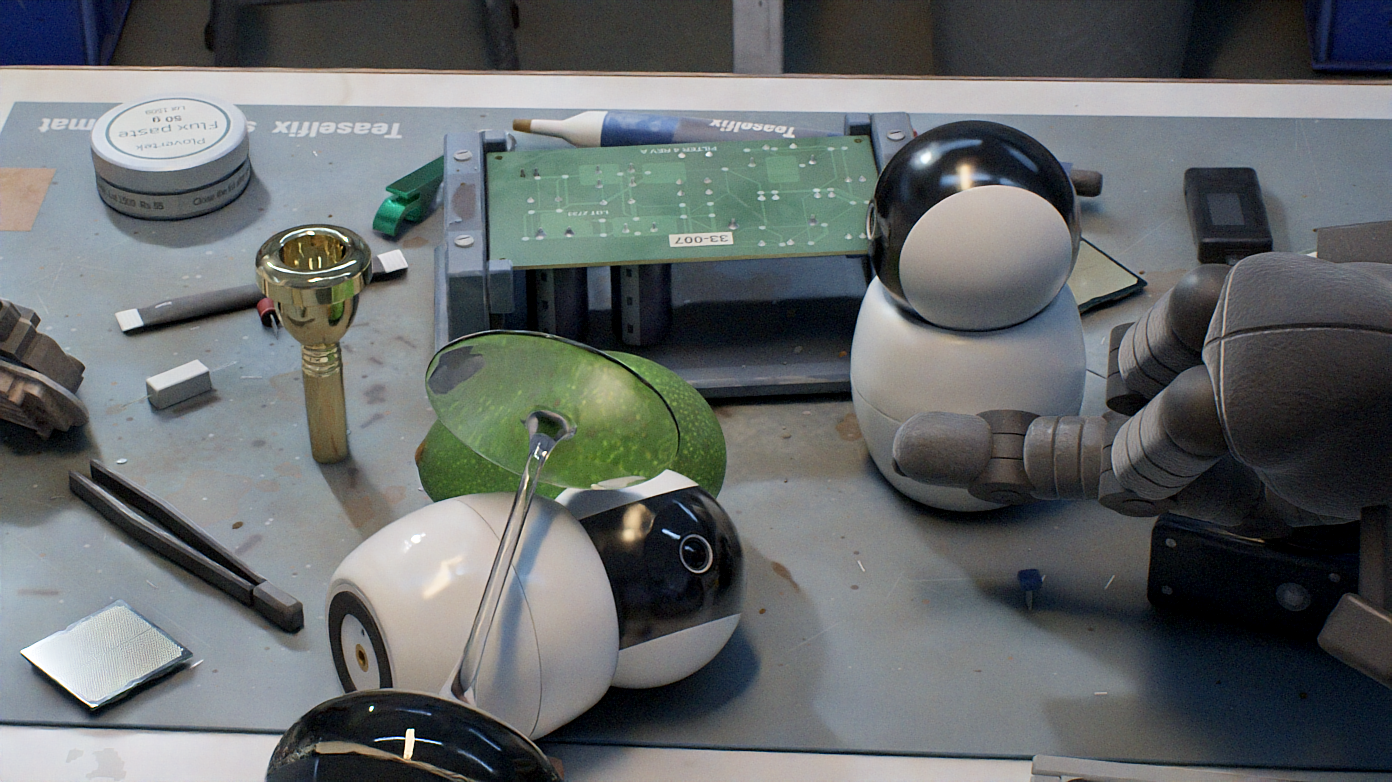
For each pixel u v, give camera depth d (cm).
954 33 288.2
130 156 132.4
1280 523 101.3
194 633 110.9
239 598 112.0
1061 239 108.8
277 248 114.7
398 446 119.3
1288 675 106.5
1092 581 111.0
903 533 113.6
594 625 101.8
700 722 105.9
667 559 103.2
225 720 107.1
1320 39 299.1
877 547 113.1
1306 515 100.8
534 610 100.7
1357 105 136.6
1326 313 92.4
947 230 108.0
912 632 109.2
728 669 108.0
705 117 137.9
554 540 102.1
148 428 121.0
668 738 105.3
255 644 110.2
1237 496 101.0
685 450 109.5
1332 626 94.7
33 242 132.1
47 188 135.5
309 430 118.2
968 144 108.9
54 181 136.0
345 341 125.1
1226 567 107.5
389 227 130.6
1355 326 92.0
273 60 313.5
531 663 100.7
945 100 138.6
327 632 104.6
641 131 133.8
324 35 317.2
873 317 112.1
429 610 100.1
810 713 106.0
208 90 142.2
